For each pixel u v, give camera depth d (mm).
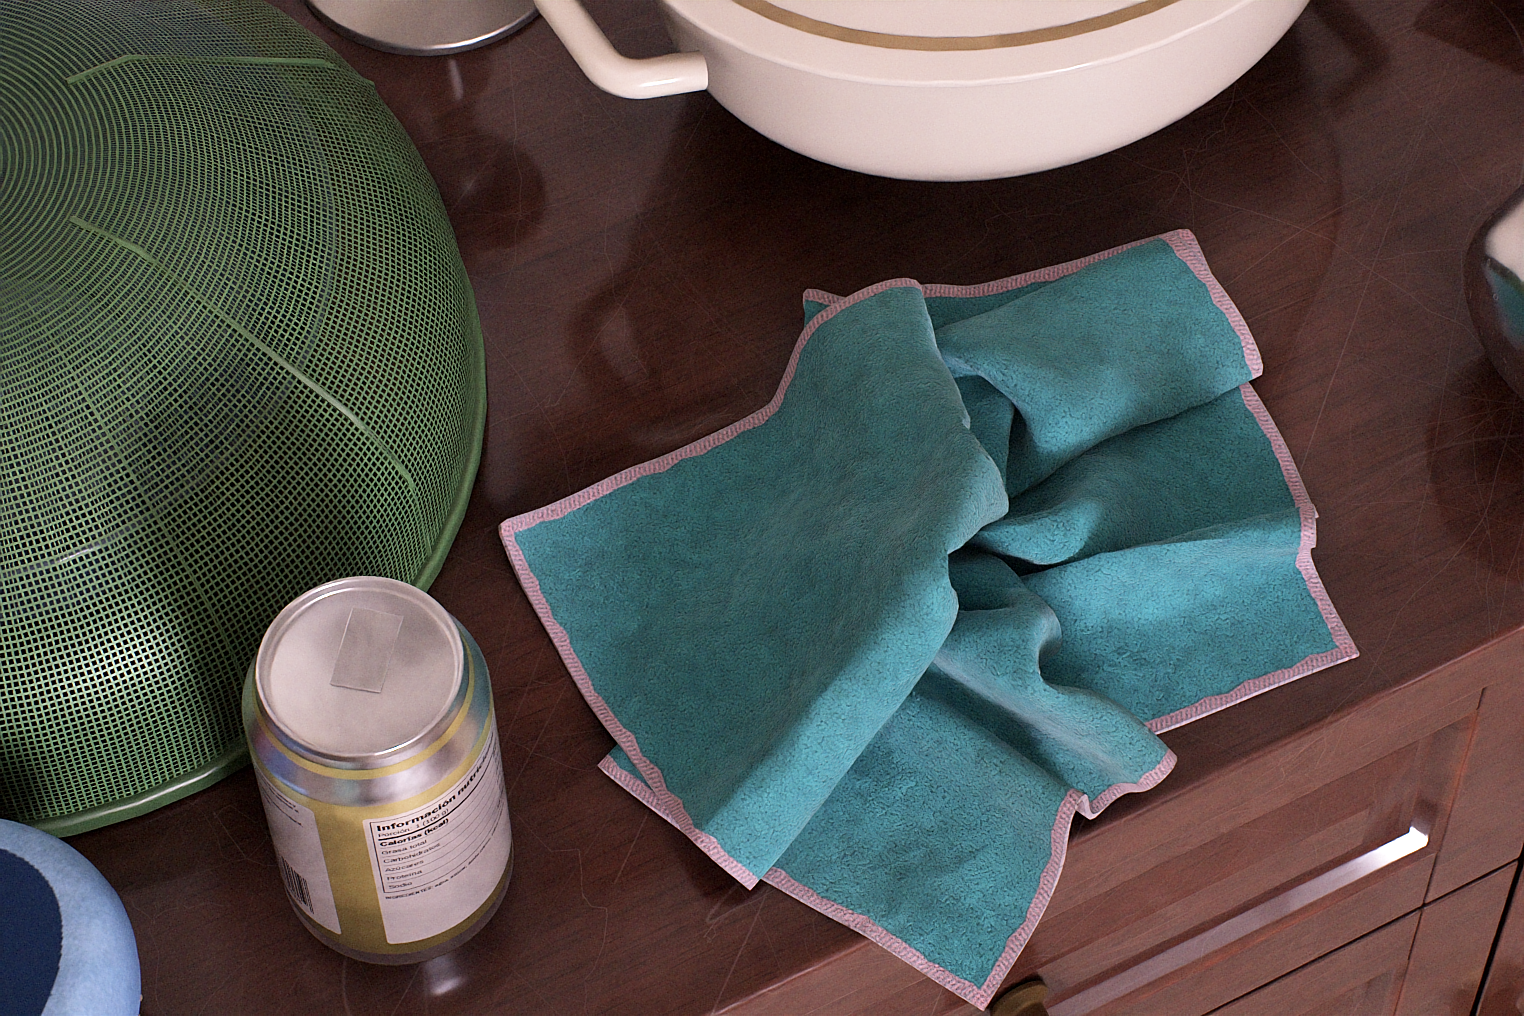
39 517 1094
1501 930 1423
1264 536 1163
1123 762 1130
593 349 1238
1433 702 1191
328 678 1037
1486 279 1177
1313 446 1216
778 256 1257
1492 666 1192
